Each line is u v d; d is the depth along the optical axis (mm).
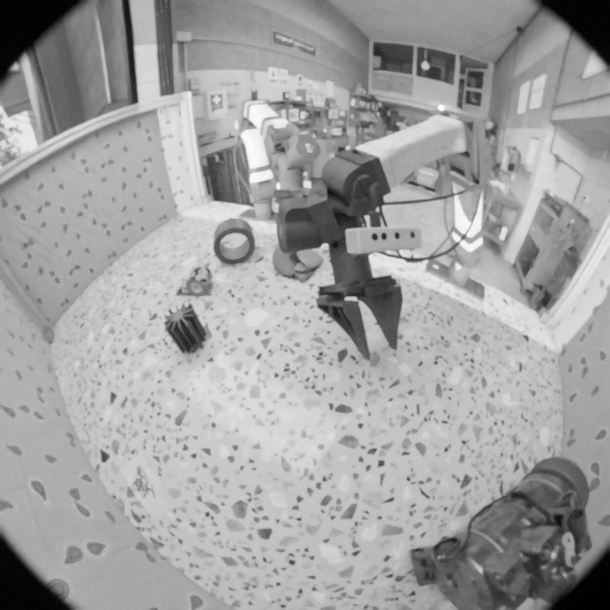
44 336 361
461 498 218
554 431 237
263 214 744
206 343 435
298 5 1002
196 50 871
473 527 125
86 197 428
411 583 119
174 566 126
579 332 287
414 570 133
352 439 318
